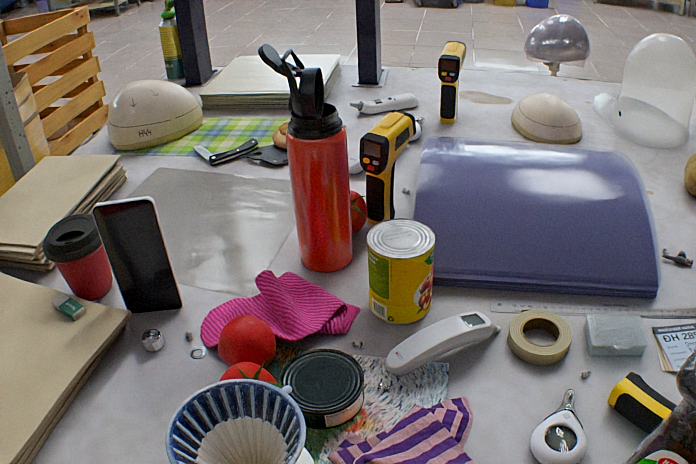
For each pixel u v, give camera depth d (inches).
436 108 46.26
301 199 26.63
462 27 170.33
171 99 42.36
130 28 199.42
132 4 246.95
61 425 20.75
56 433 20.37
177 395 22.45
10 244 28.80
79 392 22.35
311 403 20.61
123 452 19.86
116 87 138.89
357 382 21.42
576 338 24.34
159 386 22.84
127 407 21.80
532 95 42.66
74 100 93.74
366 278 28.58
